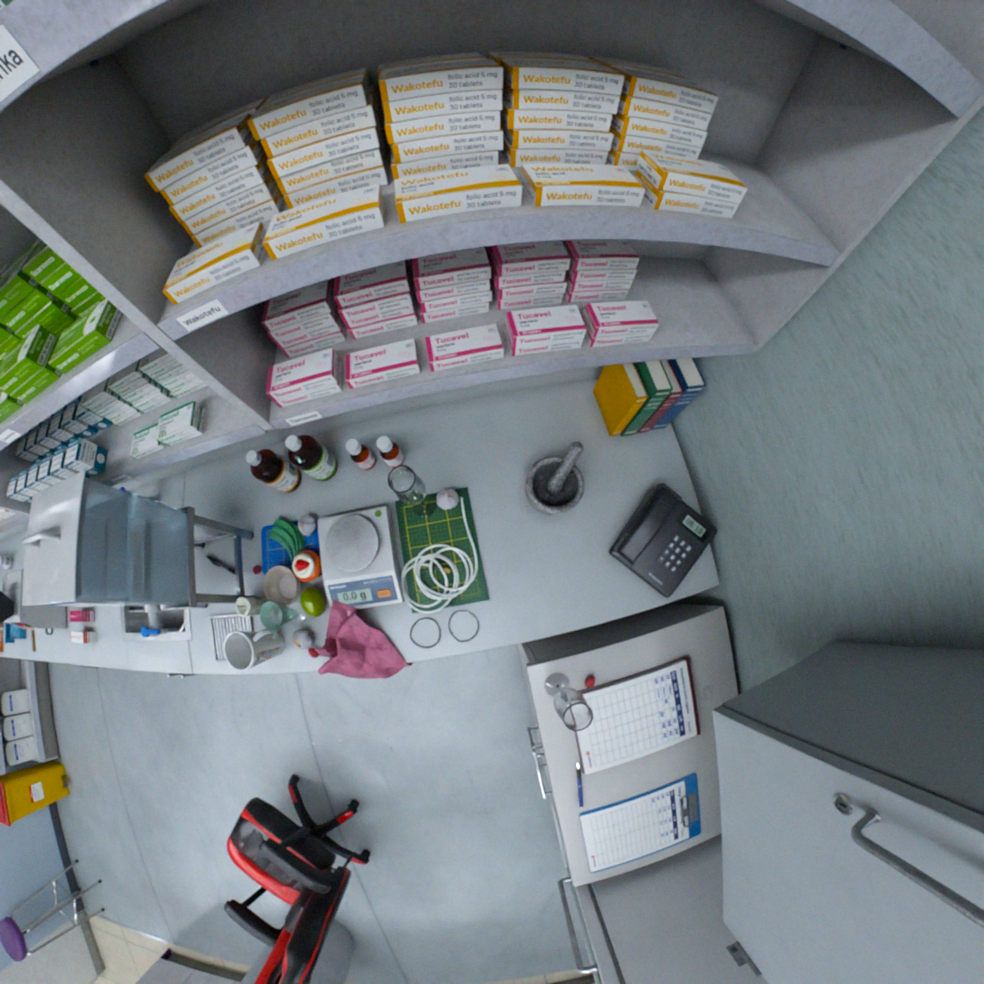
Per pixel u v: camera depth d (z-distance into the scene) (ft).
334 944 2.827
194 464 2.769
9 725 2.853
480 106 0.656
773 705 1.125
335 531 2.482
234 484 2.789
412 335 1.549
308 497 2.756
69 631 2.266
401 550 2.642
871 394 1.063
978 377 0.536
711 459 2.549
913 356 0.792
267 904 3.355
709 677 2.337
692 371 2.259
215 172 0.596
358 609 2.514
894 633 0.996
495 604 2.534
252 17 0.356
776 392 1.716
